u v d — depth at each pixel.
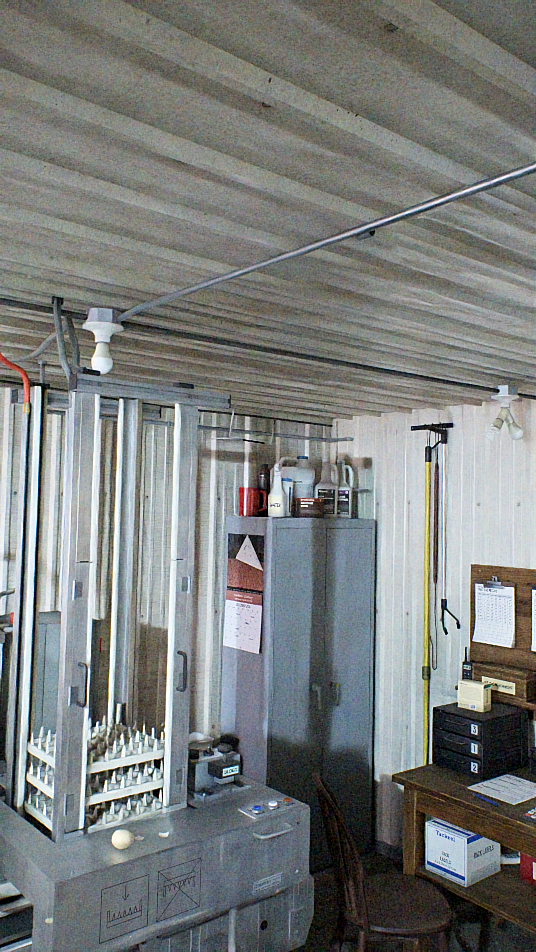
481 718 3.356
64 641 2.014
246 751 4.055
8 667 2.678
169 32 0.953
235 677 4.156
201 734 4.076
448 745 3.448
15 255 1.776
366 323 2.386
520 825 2.888
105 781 2.096
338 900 2.929
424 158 1.255
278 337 2.556
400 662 4.346
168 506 4.114
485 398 3.876
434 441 4.240
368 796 4.375
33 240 1.721
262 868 2.124
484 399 3.899
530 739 3.722
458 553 4.080
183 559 2.262
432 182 1.372
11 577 3.582
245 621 4.098
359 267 1.814
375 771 4.456
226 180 1.381
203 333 2.573
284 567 4.029
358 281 1.957
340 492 4.410
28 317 2.425
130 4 0.913
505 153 1.260
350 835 2.746
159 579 4.071
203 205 1.496
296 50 0.991
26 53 1.014
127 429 2.519
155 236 1.668
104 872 1.833
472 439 4.047
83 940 1.798
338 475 4.358
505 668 3.699
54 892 1.763
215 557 4.274
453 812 3.166
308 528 4.140
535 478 3.762
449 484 4.136
